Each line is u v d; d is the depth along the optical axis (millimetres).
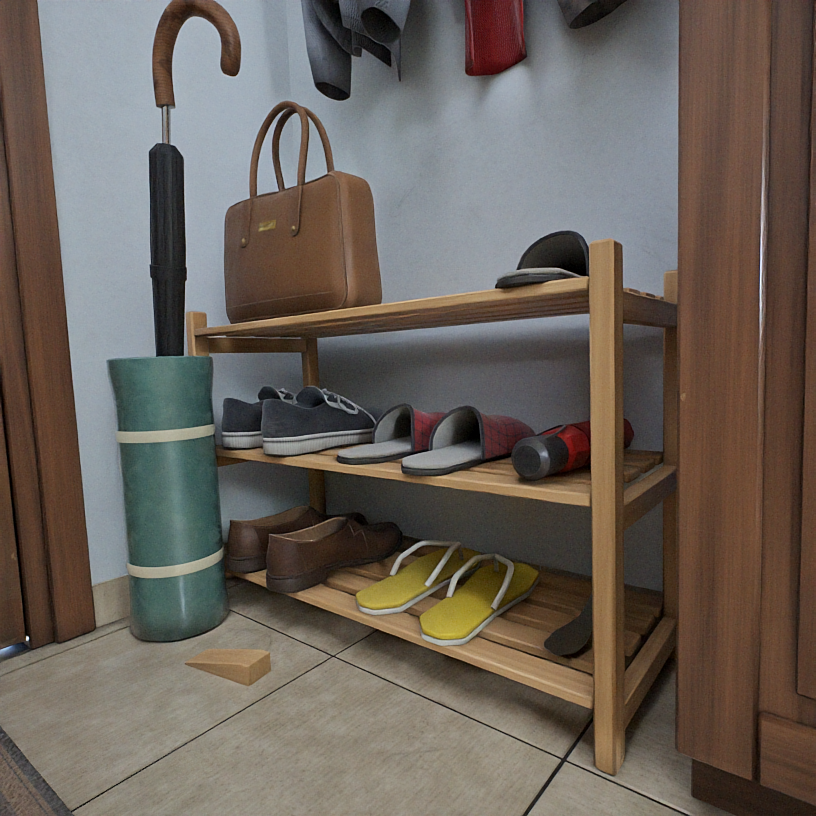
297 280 793
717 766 411
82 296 837
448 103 896
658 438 738
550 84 786
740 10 359
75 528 826
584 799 491
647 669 592
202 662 728
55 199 796
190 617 813
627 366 755
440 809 486
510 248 850
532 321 838
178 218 737
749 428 378
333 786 518
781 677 385
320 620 859
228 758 560
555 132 788
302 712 631
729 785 467
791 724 380
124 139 879
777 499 376
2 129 753
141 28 895
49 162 787
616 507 495
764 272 366
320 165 1096
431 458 654
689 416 401
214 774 539
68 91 815
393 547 948
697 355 394
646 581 766
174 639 805
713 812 472
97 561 864
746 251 369
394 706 635
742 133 364
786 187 357
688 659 417
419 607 734
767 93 355
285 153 1125
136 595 810
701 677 412
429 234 944
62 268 815
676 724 429
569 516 829
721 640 401
